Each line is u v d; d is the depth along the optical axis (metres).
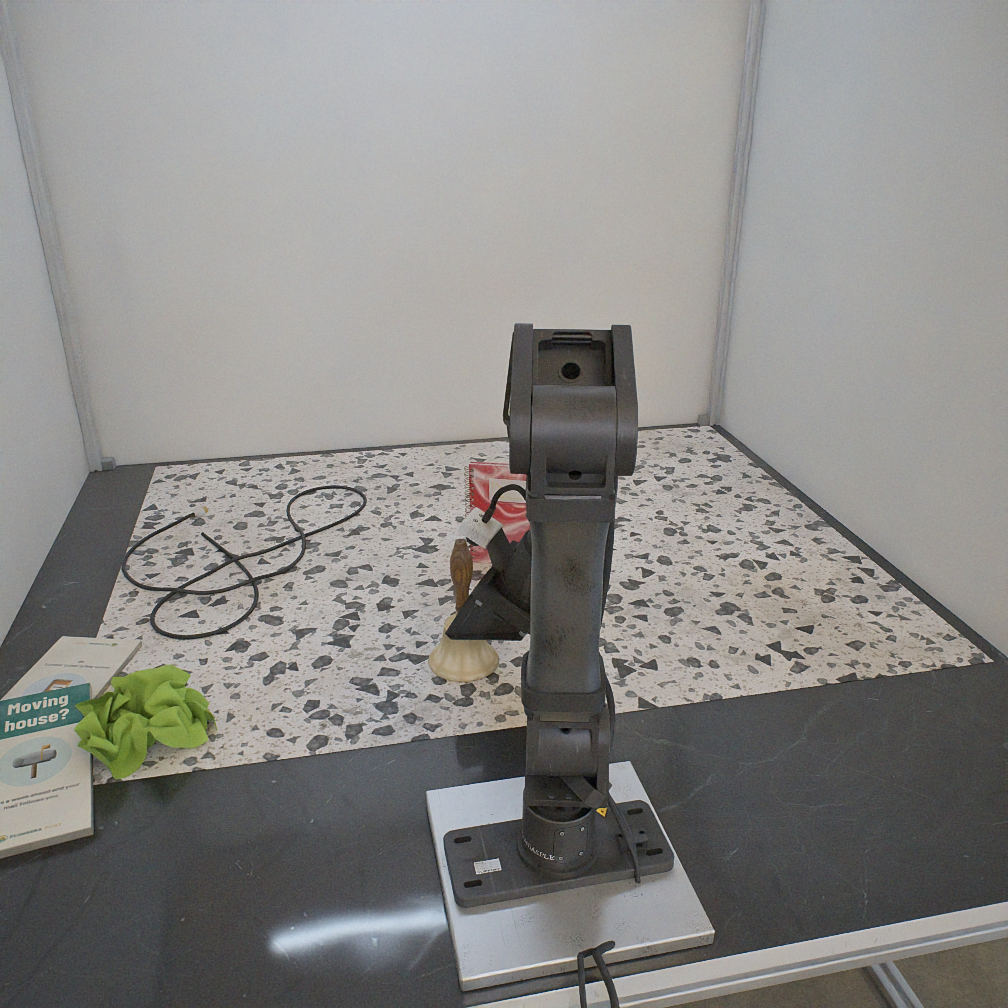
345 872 0.775
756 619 1.139
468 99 1.456
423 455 1.632
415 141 1.466
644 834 0.770
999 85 1.002
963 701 0.992
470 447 1.668
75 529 1.362
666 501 1.458
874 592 1.201
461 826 0.803
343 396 1.619
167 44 1.338
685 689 1.008
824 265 1.373
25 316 1.285
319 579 1.226
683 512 1.421
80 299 1.460
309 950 0.705
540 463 0.612
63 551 1.298
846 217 1.306
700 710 0.976
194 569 1.250
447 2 1.392
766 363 1.576
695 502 1.455
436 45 1.414
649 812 0.805
